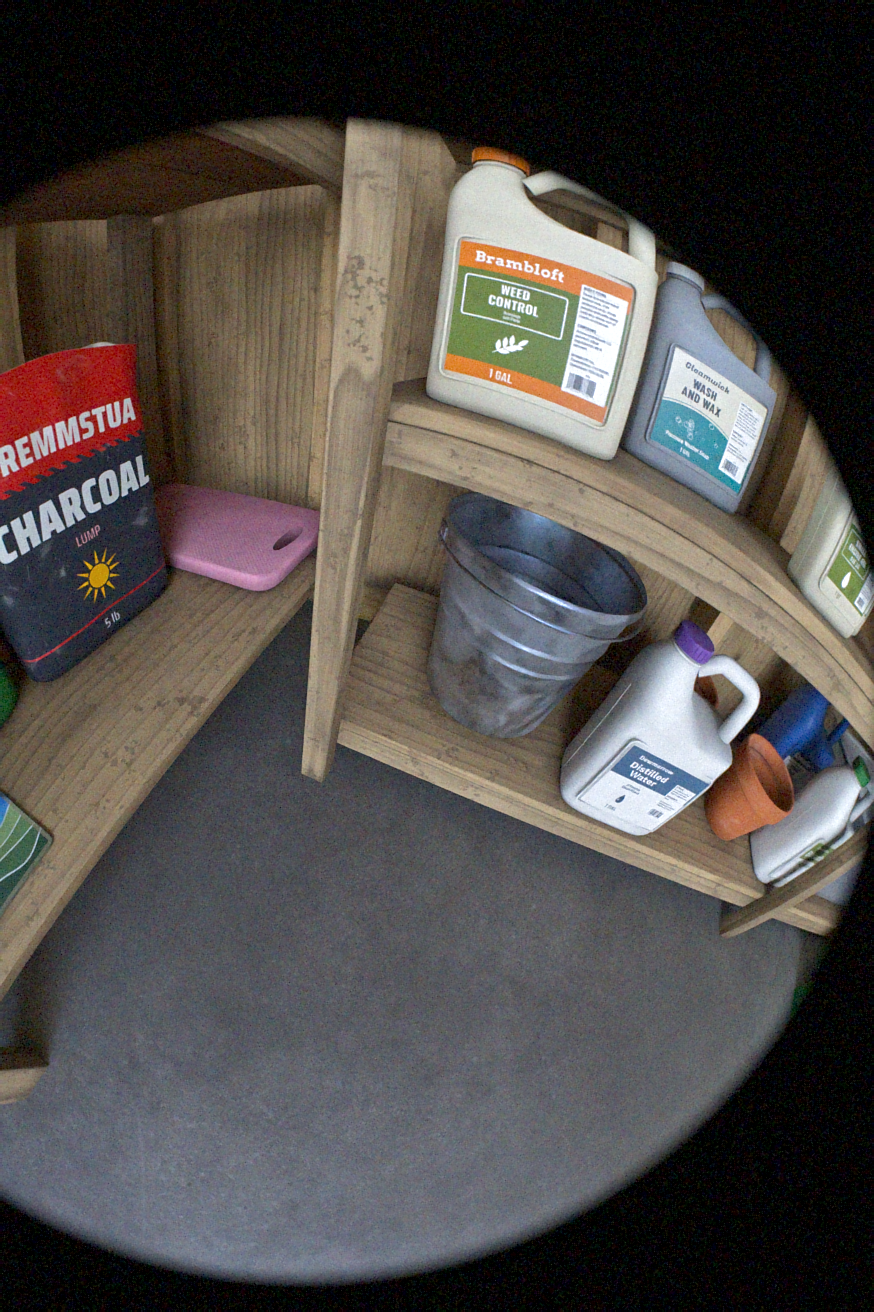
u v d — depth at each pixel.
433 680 0.596
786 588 0.171
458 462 0.280
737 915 0.400
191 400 0.771
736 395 0.182
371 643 0.674
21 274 0.330
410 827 0.600
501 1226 0.177
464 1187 0.244
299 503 0.864
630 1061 0.325
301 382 0.657
